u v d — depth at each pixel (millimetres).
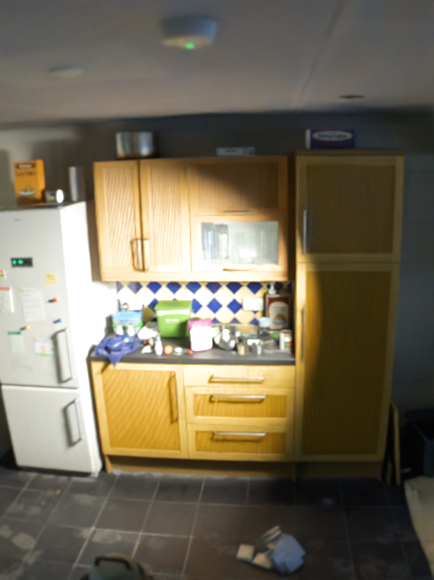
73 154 3411
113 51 1081
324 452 3153
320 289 2884
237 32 958
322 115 3125
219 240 3371
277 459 3190
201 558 2582
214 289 3561
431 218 3308
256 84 1725
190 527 2832
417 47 1068
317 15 832
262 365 3030
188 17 833
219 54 1178
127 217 3091
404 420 3046
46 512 2933
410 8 765
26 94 1649
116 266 3169
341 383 3020
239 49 1124
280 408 3099
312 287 2886
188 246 3094
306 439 3138
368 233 2778
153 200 3033
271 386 3060
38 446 3240
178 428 3198
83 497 3096
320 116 3151
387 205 2729
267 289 3529
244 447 3192
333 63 1310
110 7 746
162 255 3119
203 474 3346
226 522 2871
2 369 3112
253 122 3237
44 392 3124
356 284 2858
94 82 1515
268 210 2996
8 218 2849
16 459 3292
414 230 3339
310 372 3020
